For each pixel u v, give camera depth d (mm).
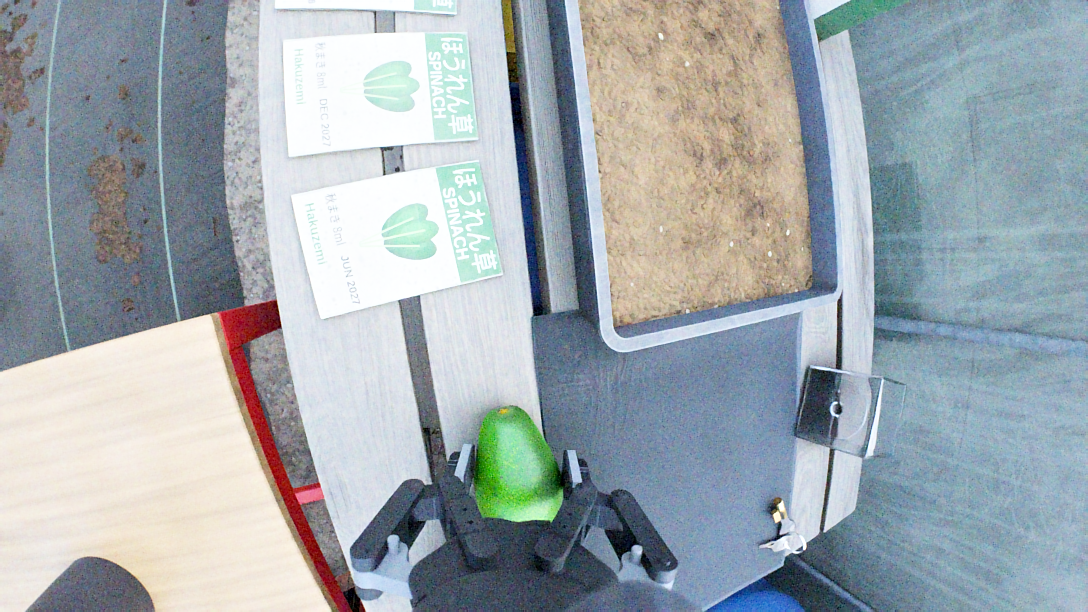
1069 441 294
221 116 711
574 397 279
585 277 247
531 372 268
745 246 280
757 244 283
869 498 578
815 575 593
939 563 448
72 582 172
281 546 268
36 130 531
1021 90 302
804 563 624
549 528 159
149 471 227
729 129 265
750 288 285
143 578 223
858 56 493
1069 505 285
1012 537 350
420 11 216
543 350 265
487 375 257
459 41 227
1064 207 287
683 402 315
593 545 298
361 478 233
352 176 217
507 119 246
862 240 396
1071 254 287
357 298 222
